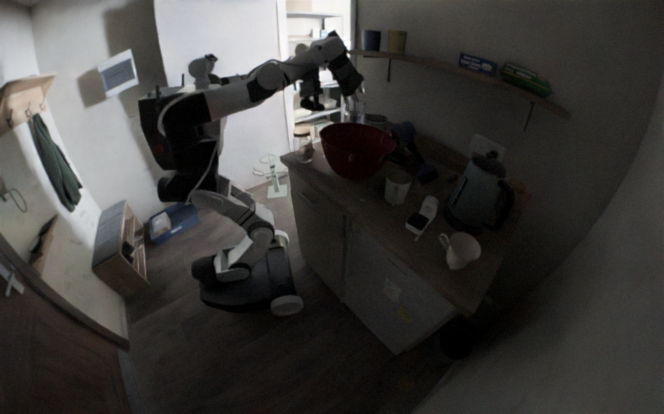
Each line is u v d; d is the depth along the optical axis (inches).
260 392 35.10
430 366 38.40
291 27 79.19
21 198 13.61
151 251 62.50
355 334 46.08
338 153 26.77
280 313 48.03
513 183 22.92
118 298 44.41
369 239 29.44
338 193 29.88
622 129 8.34
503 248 21.69
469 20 19.55
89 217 44.06
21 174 13.79
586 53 8.72
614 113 8.72
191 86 24.76
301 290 55.18
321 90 32.56
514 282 31.02
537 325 18.26
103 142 45.28
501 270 33.09
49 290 16.71
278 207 79.67
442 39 24.66
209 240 67.53
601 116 10.67
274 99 71.88
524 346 17.79
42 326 11.01
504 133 24.51
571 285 15.39
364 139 34.69
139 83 45.31
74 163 39.21
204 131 20.63
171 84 48.70
